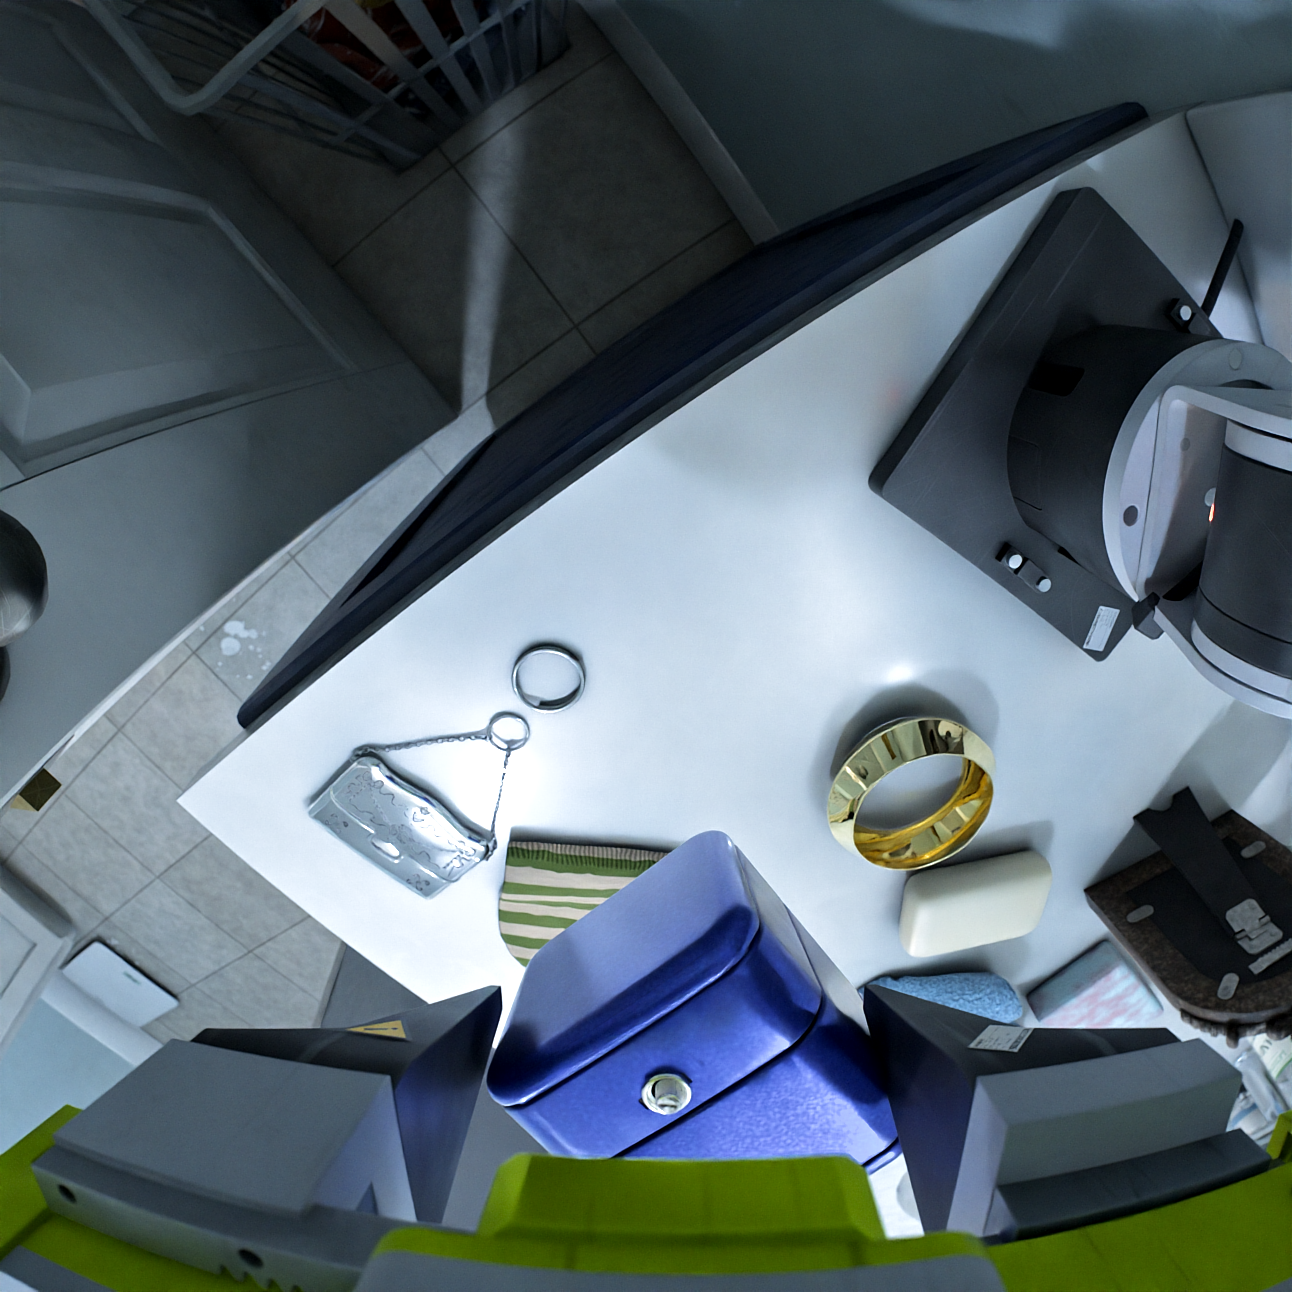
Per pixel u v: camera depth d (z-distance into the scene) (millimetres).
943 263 219
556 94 828
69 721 241
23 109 396
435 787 314
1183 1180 62
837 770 319
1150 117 205
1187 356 161
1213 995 260
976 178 241
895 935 378
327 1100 79
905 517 264
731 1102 116
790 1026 115
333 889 342
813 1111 116
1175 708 315
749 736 308
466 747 304
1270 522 121
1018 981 412
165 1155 63
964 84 318
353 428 663
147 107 628
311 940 1570
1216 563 142
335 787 303
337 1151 69
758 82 557
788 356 235
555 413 579
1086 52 220
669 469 253
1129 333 194
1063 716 313
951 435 234
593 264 948
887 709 305
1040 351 220
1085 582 263
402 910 350
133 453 358
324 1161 67
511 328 986
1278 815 363
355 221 894
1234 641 137
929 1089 97
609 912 165
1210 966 274
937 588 279
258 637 1197
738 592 276
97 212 438
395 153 849
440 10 637
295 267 779
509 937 359
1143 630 184
